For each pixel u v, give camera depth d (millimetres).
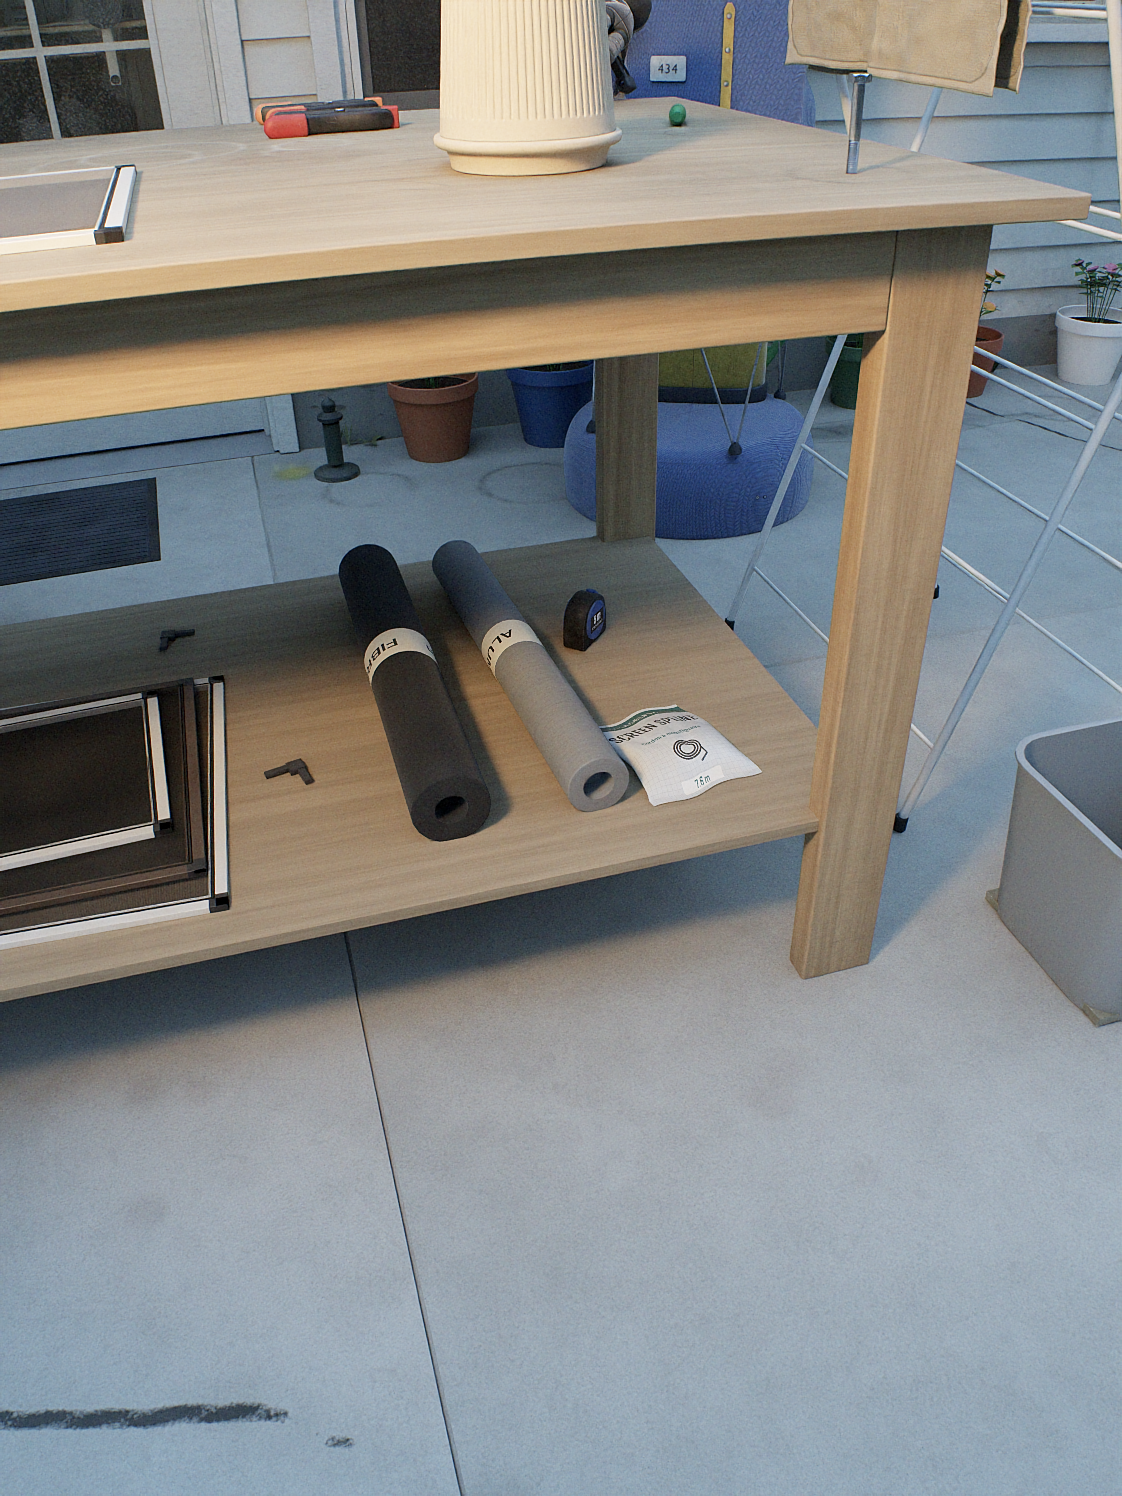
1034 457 2749
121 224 798
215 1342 1011
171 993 1368
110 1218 1117
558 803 1272
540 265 829
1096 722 1369
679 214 803
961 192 870
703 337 894
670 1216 1108
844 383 3023
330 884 1169
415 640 1423
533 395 2771
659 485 2337
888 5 1267
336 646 1576
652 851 1200
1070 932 1288
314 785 1311
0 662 1566
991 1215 1096
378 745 1374
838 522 2450
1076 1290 1029
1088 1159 1144
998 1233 1080
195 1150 1182
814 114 2208
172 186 998
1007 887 1399
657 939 1426
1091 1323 1002
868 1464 912
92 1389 975
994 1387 959
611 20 1455
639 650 1546
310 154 1147
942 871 1516
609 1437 937
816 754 1213
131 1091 1247
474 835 1229
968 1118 1191
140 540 2458
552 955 1407
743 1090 1231
